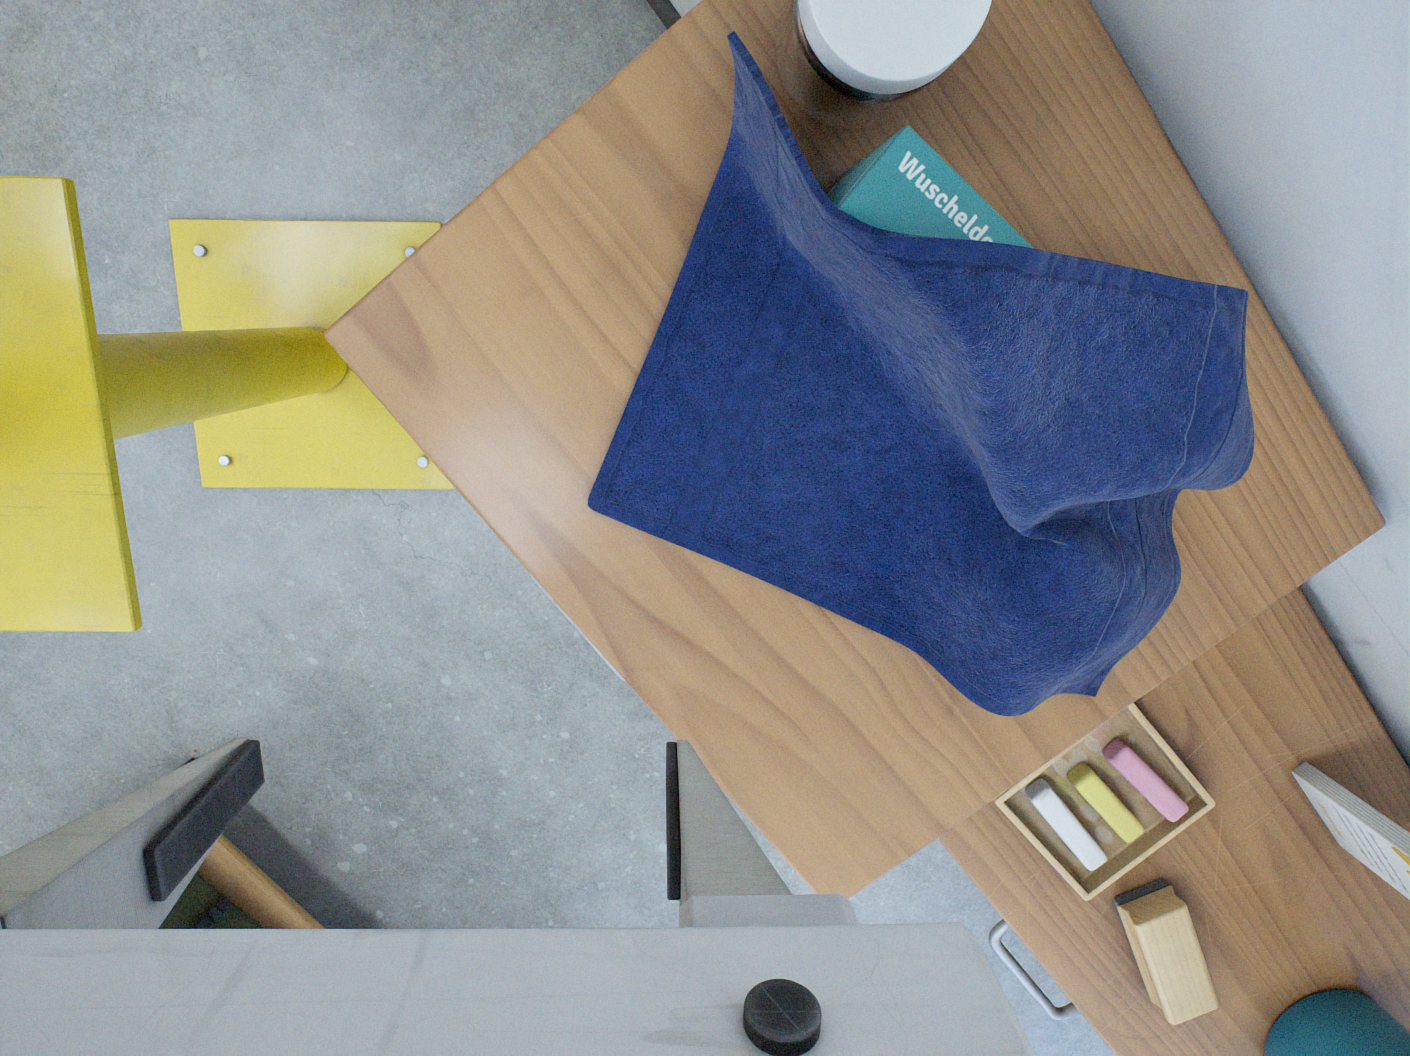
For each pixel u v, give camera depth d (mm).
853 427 469
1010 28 425
